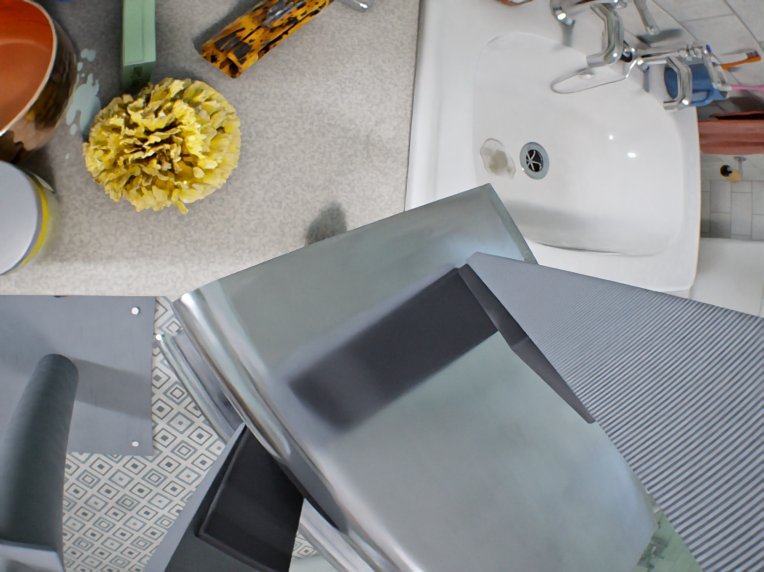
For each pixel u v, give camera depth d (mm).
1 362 837
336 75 359
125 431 1025
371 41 369
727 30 460
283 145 347
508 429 63
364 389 51
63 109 228
